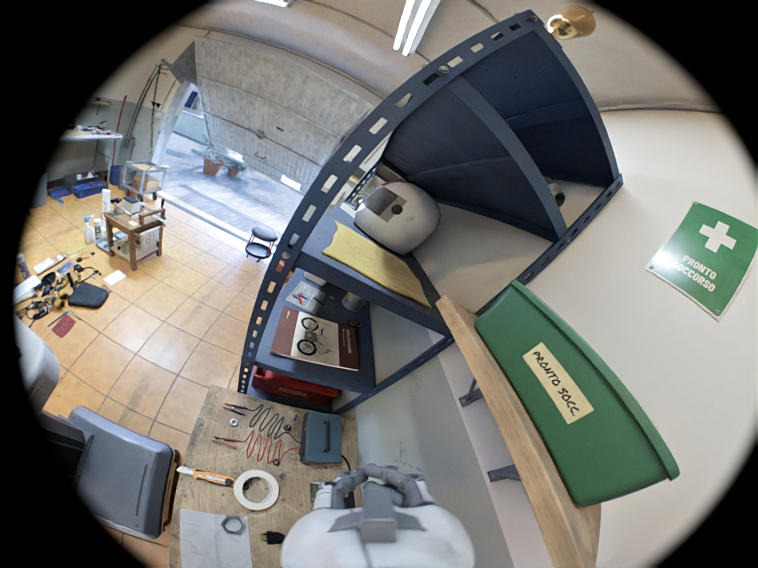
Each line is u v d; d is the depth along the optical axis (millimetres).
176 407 532
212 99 738
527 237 422
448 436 339
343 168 187
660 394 101
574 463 75
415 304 388
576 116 158
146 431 318
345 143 166
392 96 131
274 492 259
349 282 306
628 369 156
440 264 691
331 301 827
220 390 383
